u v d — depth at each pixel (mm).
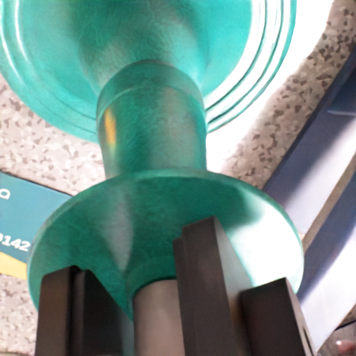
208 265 86
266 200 101
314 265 218
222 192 99
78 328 89
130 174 97
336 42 218
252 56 210
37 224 257
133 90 141
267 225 104
